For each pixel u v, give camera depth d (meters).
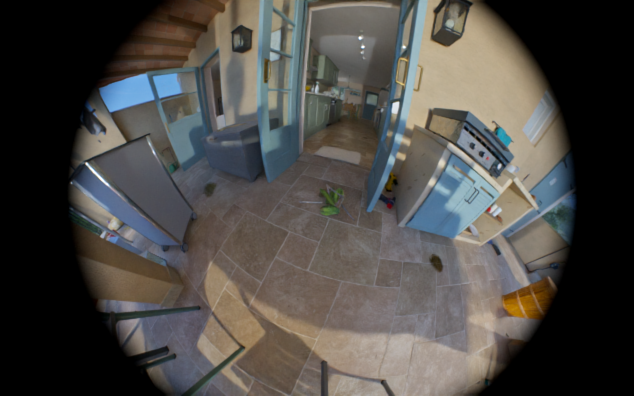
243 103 1.047
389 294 0.467
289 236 0.759
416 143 0.727
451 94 0.320
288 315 0.379
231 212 0.828
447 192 0.473
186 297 0.214
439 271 0.492
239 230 0.727
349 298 0.480
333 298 0.482
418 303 0.363
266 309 0.381
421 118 0.649
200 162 1.526
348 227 0.842
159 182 0.268
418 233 0.791
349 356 0.187
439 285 0.405
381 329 0.295
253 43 0.390
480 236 0.535
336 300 0.473
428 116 0.596
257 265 0.577
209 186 1.028
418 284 0.469
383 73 2.148
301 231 0.796
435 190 0.512
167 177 0.344
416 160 0.727
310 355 0.196
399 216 0.874
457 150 0.299
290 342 0.248
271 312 0.374
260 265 0.581
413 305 0.364
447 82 0.272
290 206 0.942
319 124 2.221
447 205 0.518
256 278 0.513
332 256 0.682
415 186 0.705
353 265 0.639
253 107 1.080
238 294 0.400
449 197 0.483
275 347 0.207
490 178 0.213
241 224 0.767
